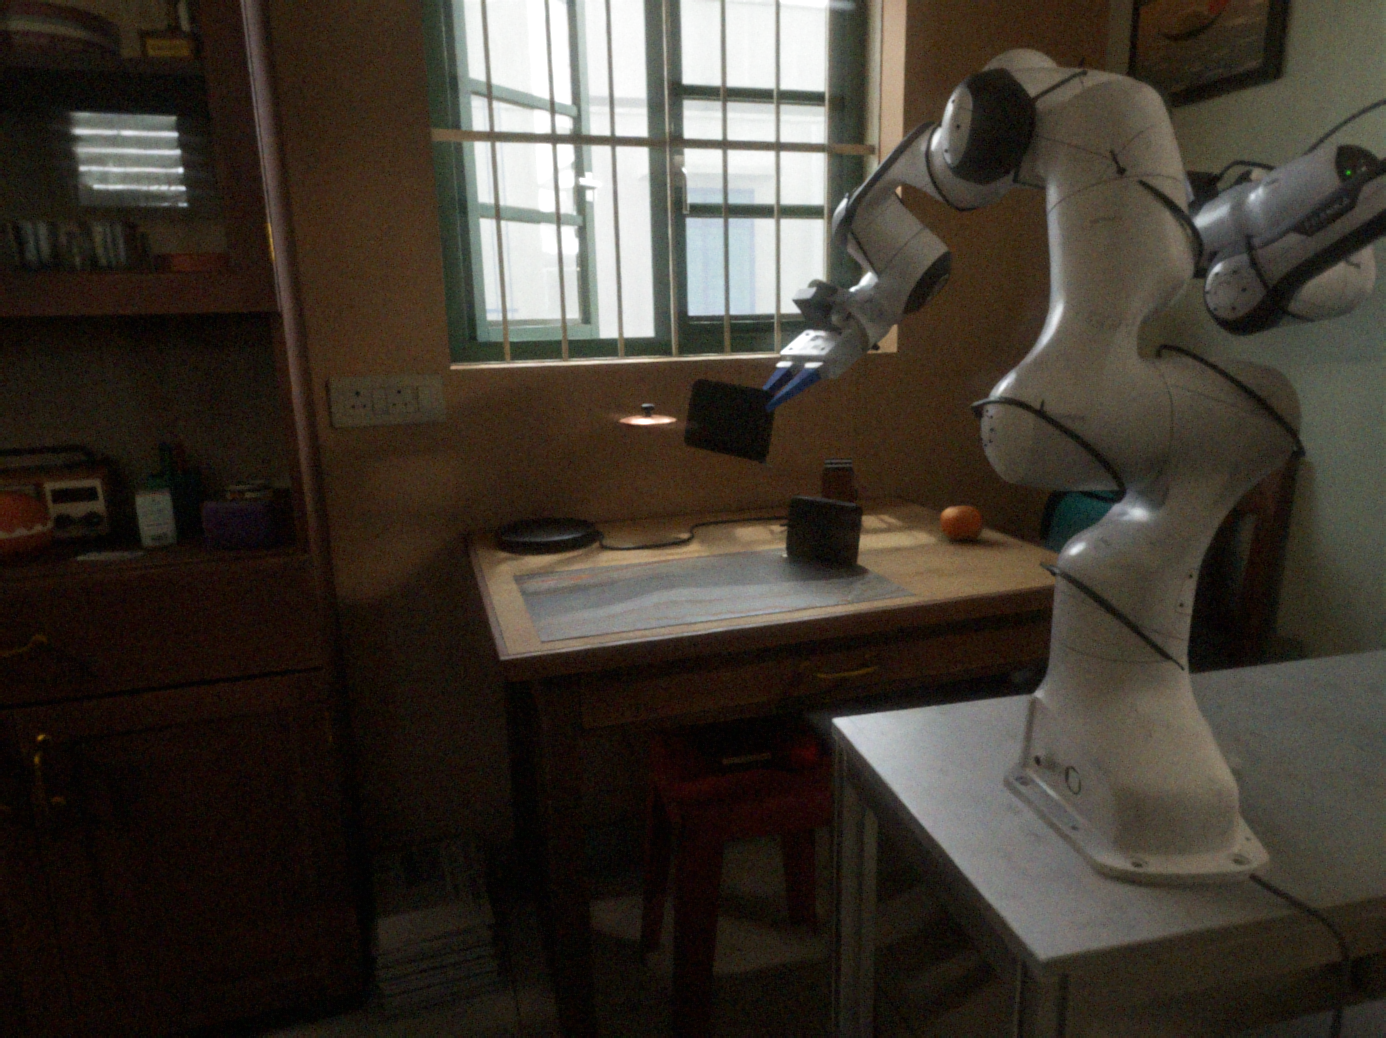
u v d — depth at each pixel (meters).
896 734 0.937
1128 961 0.625
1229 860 0.700
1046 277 1.936
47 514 1.301
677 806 1.297
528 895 1.789
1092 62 1.864
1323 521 1.509
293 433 1.280
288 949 1.414
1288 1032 1.112
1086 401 0.706
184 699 1.291
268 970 1.417
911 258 1.226
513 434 1.663
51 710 1.241
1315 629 1.540
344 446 1.579
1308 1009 1.473
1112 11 1.846
